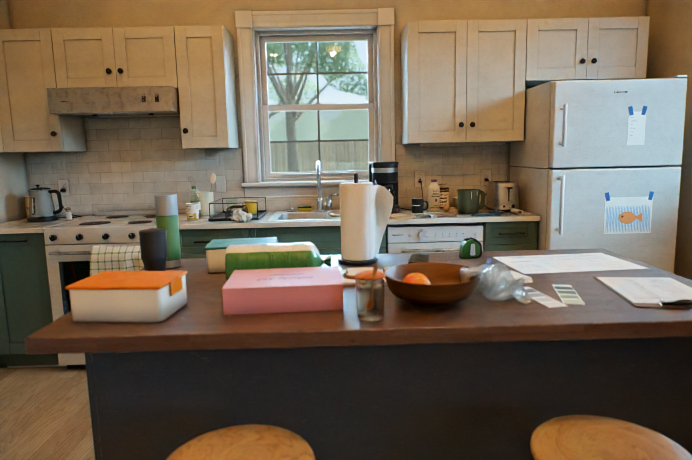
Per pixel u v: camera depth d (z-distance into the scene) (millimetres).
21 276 3203
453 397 1514
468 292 1323
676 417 1534
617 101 2949
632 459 1112
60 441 2458
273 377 1497
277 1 3563
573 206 3033
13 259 3187
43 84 3308
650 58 3575
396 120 3692
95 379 1490
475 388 1511
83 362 3239
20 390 3012
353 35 3716
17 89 3310
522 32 3298
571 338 1218
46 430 2561
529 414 1525
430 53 3316
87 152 3685
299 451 1167
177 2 3555
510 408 1522
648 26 3304
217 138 3367
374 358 1493
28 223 3360
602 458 1119
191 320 1301
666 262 3090
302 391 1504
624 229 3056
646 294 1423
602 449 1153
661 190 3027
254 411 1511
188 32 3268
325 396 1508
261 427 1276
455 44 3310
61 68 3288
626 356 1504
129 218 3526
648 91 2943
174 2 3554
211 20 3575
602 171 3006
